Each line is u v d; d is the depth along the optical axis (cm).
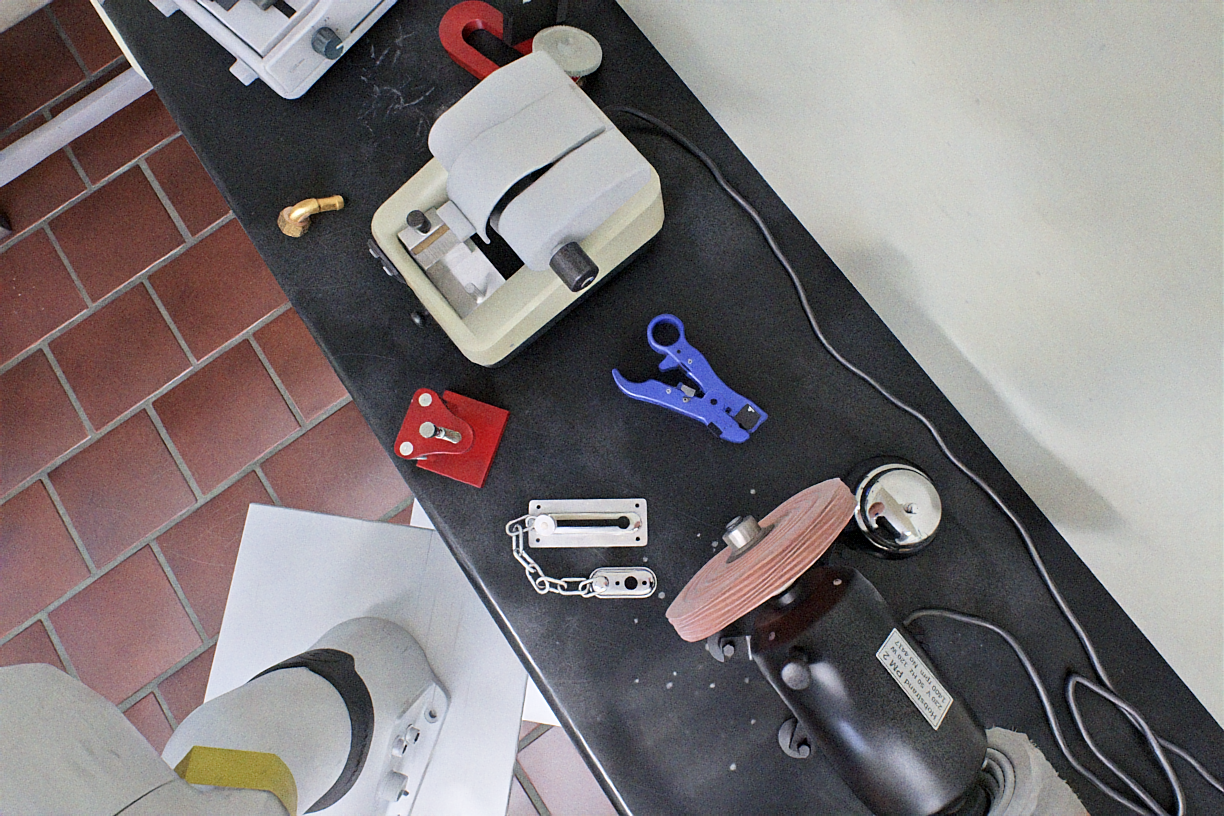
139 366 144.4
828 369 56.3
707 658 52.6
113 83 139.5
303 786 45.9
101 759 34.8
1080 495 46.9
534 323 52.4
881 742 36.1
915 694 36.5
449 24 62.4
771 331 57.1
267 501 137.8
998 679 51.3
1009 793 36.4
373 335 58.7
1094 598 52.0
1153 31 23.6
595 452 56.0
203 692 131.6
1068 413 42.1
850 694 36.5
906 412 55.3
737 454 55.4
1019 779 36.7
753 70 49.5
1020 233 35.8
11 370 145.7
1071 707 50.2
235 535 136.9
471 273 53.8
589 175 45.6
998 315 42.1
